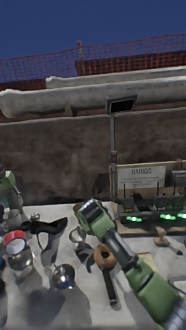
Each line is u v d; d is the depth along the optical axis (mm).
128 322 409
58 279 513
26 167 1567
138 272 324
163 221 740
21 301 477
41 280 534
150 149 1509
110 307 443
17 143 1509
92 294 479
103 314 429
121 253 354
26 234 756
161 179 893
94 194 1490
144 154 1520
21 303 472
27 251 589
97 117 1430
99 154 1501
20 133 1482
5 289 515
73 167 1515
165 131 1469
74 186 1507
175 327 256
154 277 315
